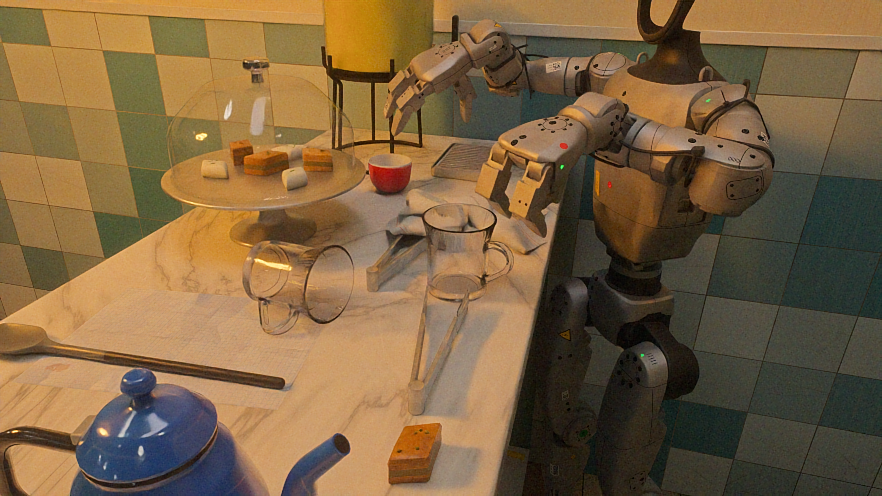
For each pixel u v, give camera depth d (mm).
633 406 985
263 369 582
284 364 590
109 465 323
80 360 591
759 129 709
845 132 1170
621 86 949
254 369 582
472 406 540
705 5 1142
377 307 689
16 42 1574
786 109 1179
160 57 1484
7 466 374
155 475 325
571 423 1304
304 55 1386
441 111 1357
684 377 981
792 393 1420
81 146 1659
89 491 333
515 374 583
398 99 944
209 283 732
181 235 854
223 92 1479
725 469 1554
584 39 1220
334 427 513
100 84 1561
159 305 684
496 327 656
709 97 805
